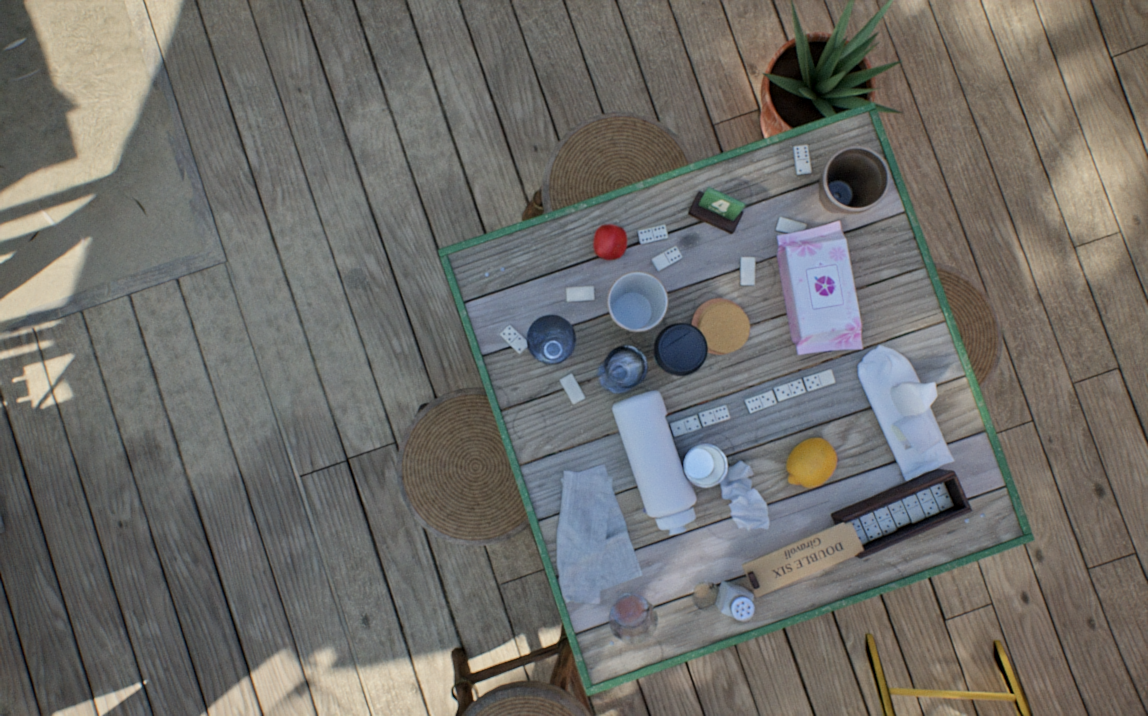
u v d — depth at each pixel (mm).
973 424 1369
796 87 1886
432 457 1644
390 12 2164
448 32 2161
